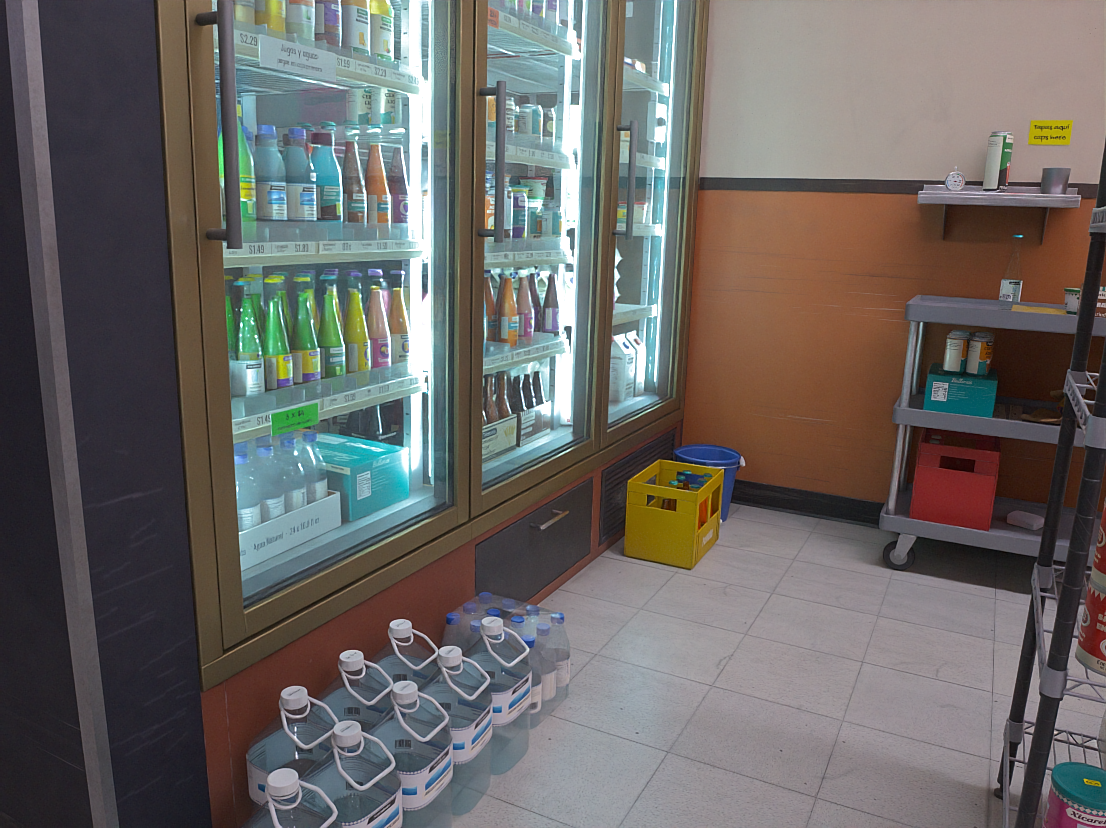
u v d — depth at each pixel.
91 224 1.098
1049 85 2.653
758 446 3.318
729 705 1.967
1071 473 2.834
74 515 1.127
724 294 3.266
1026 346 2.826
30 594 1.212
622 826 1.559
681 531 2.714
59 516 1.132
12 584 1.230
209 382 1.305
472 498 2.048
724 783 1.688
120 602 1.212
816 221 3.061
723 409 3.355
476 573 2.120
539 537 2.409
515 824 1.556
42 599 1.199
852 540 3.031
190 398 1.272
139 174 1.150
